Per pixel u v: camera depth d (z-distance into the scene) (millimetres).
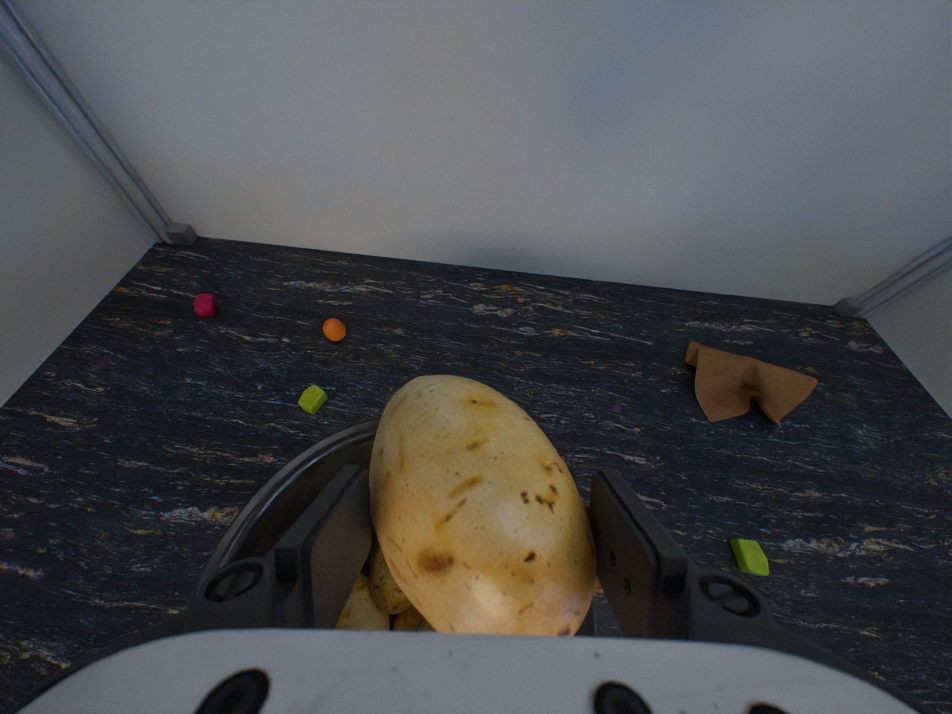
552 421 651
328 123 617
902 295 870
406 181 701
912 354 843
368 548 110
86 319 663
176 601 440
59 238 611
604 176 681
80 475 510
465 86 565
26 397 566
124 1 496
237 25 513
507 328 775
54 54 550
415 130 622
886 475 668
